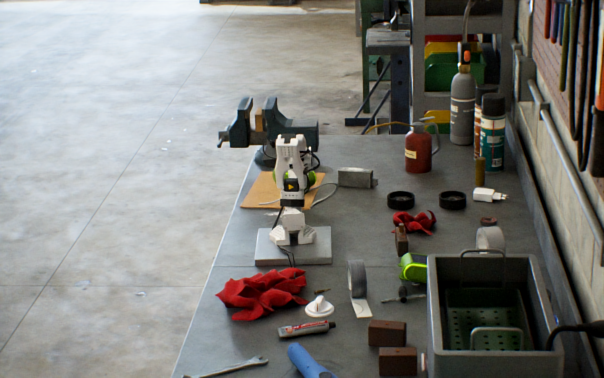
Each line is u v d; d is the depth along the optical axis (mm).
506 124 3091
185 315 3956
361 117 6175
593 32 1654
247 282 2147
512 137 2933
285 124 2934
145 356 3683
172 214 4891
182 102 6608
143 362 3645
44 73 7415
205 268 4333
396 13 4112
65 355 3711
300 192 2422
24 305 4083
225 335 2047
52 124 6278
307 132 2917
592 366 1761
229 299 2108
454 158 2939
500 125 2765
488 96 2756
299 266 2325
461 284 1718
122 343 3775
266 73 7186
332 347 1988
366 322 2074
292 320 2094
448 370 1445
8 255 4529
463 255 1729
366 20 6027
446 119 3532
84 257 4480
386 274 2271
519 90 2686
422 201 2652
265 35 8261
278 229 2438
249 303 2094
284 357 1961
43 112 6519
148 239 4632
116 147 5832
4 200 5140
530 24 2645
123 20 8996
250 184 2810
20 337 3845
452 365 1441
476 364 1437
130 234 4691
